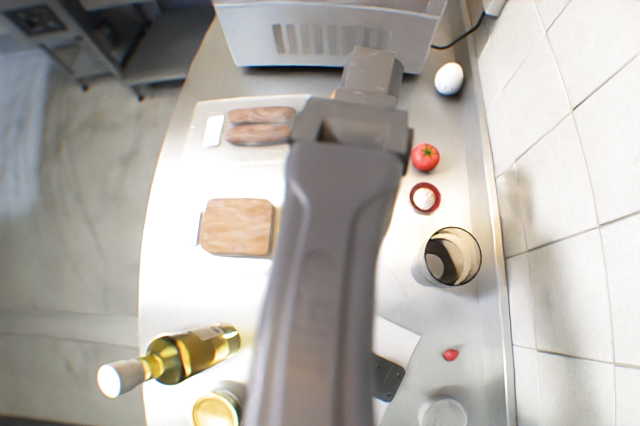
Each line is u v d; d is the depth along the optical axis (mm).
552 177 379
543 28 370
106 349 780
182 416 333
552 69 360
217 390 361
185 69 1013
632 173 254
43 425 511
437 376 507
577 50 308
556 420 351
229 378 385
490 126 556
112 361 782
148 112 1065
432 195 571
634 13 218
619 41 245
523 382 440
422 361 506
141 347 332
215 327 350
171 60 989
